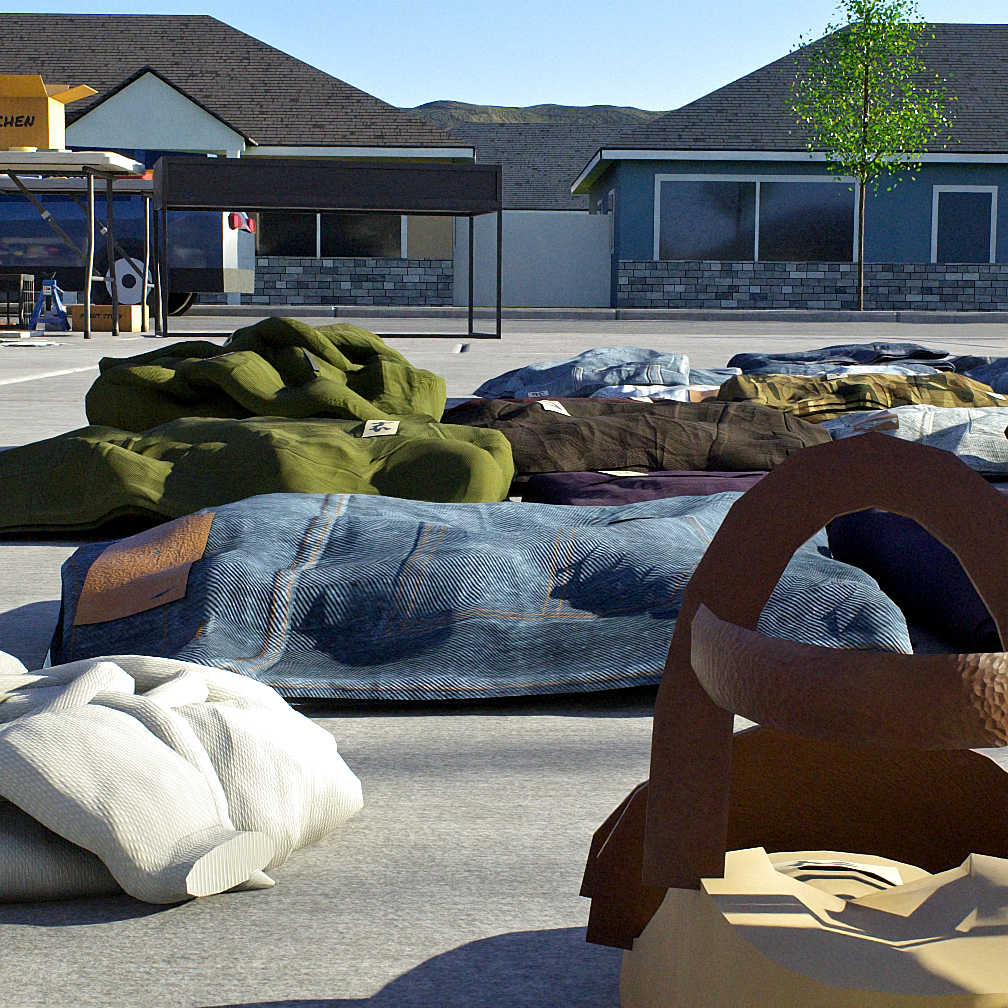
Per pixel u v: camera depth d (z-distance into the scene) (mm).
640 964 394
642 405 1839
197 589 800
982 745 261
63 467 1314
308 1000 444
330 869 547
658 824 308
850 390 2274
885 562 970
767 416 1770
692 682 311
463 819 601
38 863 510
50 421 2534
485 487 1308
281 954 475
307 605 805
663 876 306
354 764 671
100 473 1293
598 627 792
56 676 602
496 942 486
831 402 2255
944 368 3549
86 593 812
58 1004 440
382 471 1327
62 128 8200
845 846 450
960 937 279
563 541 850
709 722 310
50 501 1291
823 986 258
